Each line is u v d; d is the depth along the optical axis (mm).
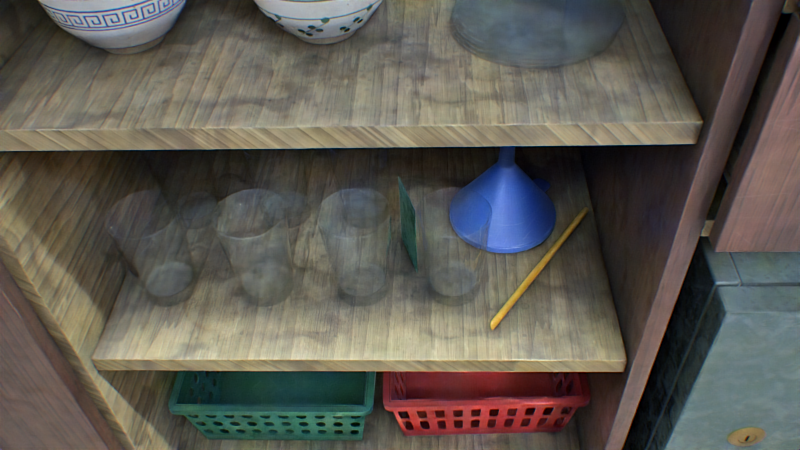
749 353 599
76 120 473
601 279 702
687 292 647
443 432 866
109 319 686
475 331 662
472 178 817
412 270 719
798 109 406
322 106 475
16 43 543
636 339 608
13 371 618
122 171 724
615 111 460
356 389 920
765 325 572
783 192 450
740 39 398
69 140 473
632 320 620
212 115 472
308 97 484
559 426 856
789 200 455
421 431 863
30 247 560
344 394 915
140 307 696
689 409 664
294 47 531
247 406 796
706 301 602
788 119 411
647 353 608
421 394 911
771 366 612
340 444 869
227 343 661
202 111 476
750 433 688
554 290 694
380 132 462
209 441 878
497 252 731
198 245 754
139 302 701
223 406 797
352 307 687
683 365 661
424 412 892
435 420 836
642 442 792
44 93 498
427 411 815
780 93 399
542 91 479
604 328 659
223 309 691
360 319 676
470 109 467
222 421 833
